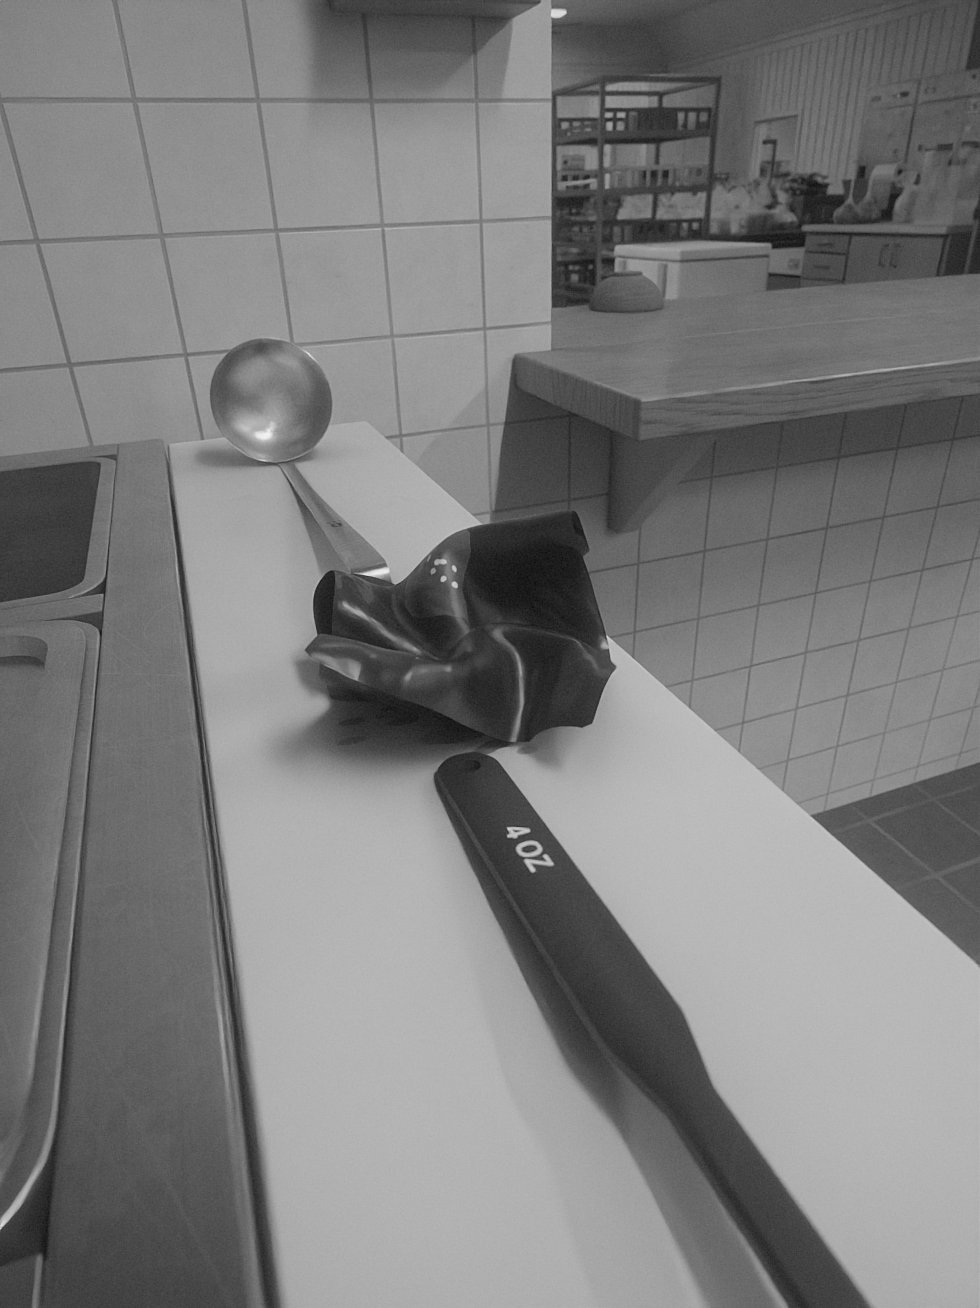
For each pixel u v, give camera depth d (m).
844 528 1.294
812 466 1.217
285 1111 0.200
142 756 0.324
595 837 0.283
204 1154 0.186
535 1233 0.175
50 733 0.334
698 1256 0.170
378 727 0.347
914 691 1.535
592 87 14.346
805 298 1.377
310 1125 0.197
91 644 0.411
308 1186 0.185
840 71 11.211
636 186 4.411
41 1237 0.186
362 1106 0.201
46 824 0.284
